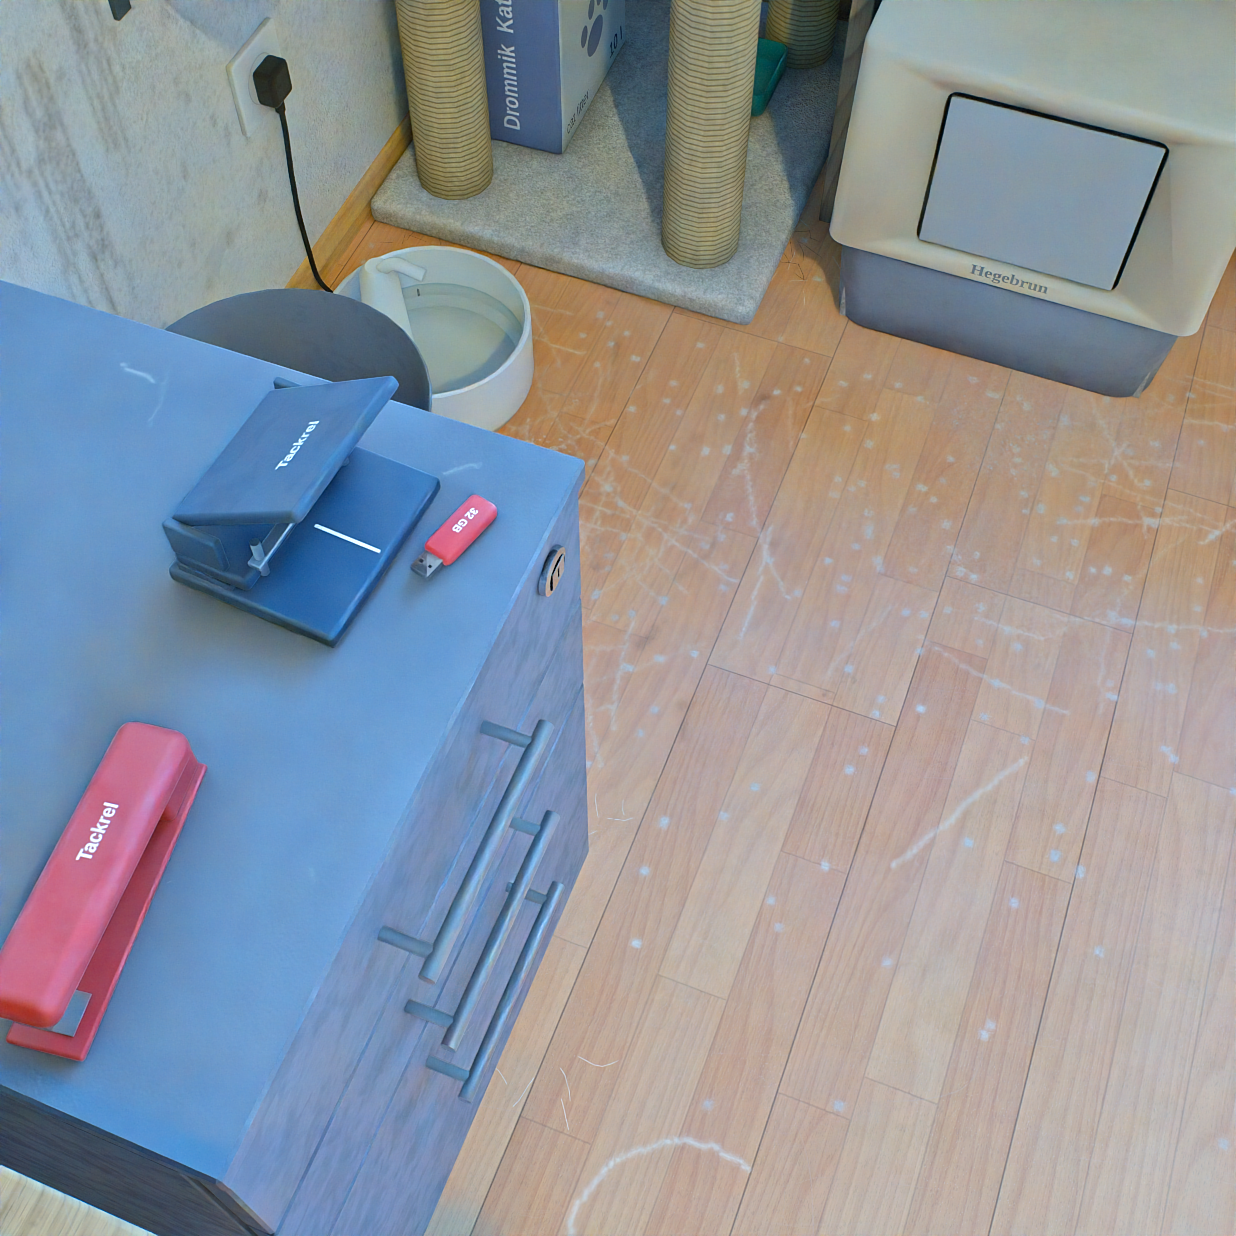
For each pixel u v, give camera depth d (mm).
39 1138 782
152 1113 650
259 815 726
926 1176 1210
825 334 1703
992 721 1435
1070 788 1397
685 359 1682
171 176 1402
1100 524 1560
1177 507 1573
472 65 1630
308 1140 757
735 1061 1260
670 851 1362
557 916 1256
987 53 1386
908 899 1338
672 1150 1220
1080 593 1514
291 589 780
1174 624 1494
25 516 822
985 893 1341
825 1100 1242
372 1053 823
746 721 1434
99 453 846
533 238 1735
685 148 1572
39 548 811
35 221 1234
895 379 1667
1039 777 1403
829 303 1729
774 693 1451
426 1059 955
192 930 695
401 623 786
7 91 1152
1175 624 1494
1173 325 1515
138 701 760
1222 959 1308
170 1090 655
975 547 1544
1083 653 1476
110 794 683
